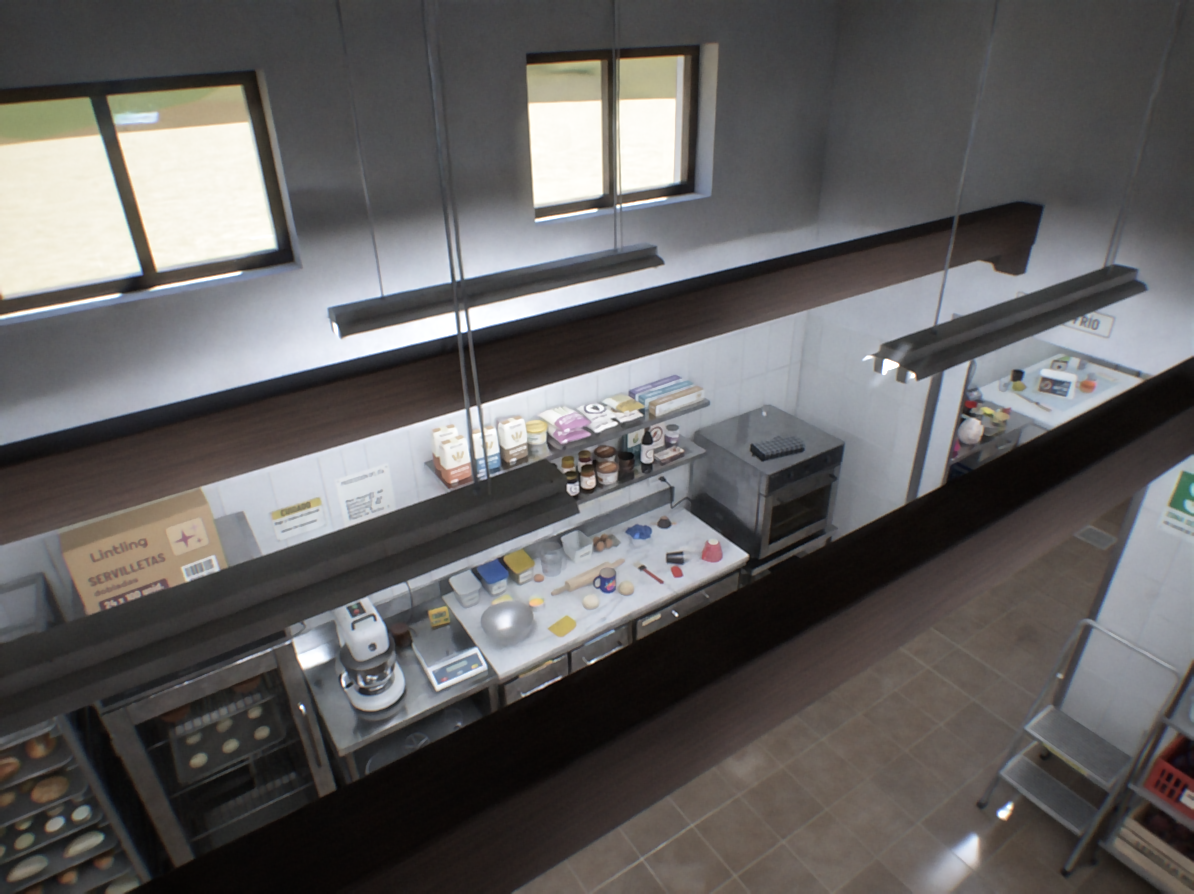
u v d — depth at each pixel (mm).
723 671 963
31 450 1532
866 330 4165
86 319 2500
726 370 4300
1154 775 3035
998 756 3898
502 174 3105
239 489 3020
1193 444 1670
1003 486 1315
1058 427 1493
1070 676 3688
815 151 4011
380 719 3115
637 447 4012
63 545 2341
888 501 4368
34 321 2421
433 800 813
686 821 3641
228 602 1167
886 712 4173
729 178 3765
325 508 3263
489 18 2828
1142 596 3288
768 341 4398
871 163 3839
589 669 973
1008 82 3165
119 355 2598
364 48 2637
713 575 3894
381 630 3015
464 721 3566
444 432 3312
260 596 1193
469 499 1383
